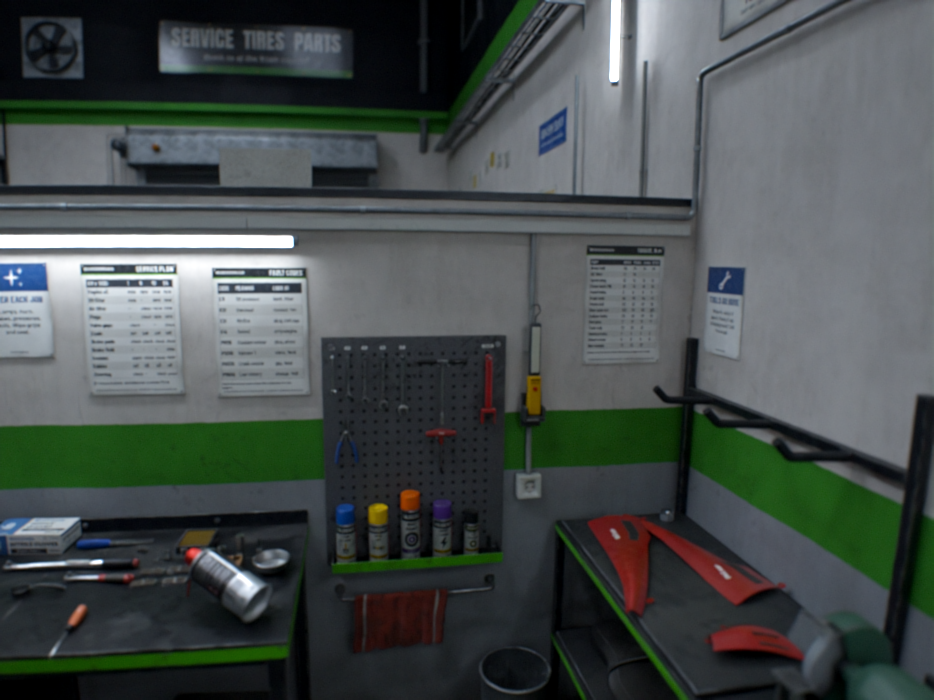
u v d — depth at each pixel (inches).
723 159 77.92
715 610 62.17
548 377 84.28
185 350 75.89
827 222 60.34
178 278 74.50
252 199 74.66
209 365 76.63
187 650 54.06
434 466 82.51
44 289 71.94
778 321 68.14
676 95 89.09
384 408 80.24
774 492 69.05
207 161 286.28
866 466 54.34
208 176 301.07
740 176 74.47
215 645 54.51
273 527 79.55
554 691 89.06
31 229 70.90
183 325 75.42
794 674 42.84
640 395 86.96
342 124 309.78
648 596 65.03
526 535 87.16
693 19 83.68
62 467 75.36
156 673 81.16
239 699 71.63
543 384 84.30
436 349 80.26
